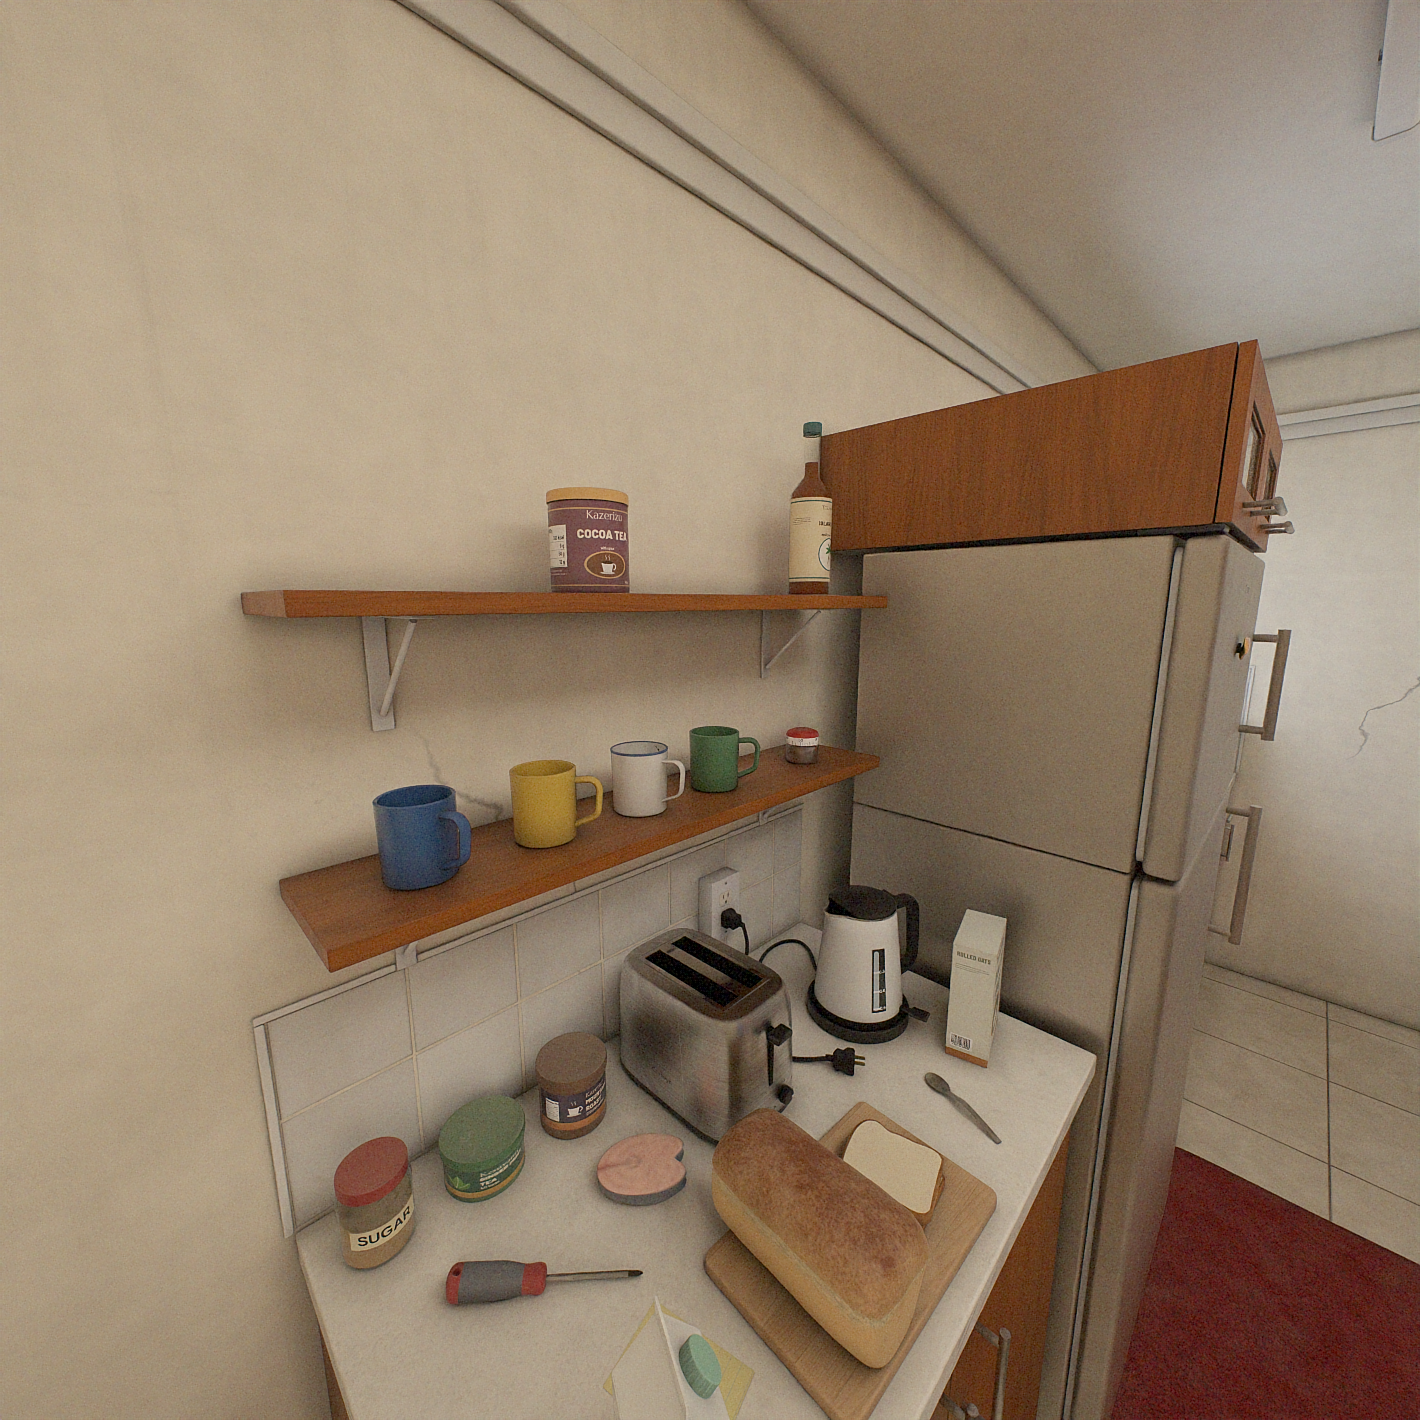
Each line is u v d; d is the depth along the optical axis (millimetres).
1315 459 2361
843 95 1154
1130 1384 1286
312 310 627
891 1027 1041
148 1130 614
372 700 707
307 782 675
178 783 597
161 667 578
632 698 988
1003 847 1096
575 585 741
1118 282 1832
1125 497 903
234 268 580
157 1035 609
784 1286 631
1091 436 923
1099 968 1009
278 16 580
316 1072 717
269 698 641
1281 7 984
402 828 622
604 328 869
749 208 1020
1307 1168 1786
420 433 714
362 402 668
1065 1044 1026
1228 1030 2360
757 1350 607
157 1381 645
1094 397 914
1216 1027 2377
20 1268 560
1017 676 1043
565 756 911
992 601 1056
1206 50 1060
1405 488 2210
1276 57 1074
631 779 842
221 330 579
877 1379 570
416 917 585
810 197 1144
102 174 513
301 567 647
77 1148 577
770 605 897
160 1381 647
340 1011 728
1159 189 1418
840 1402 554
